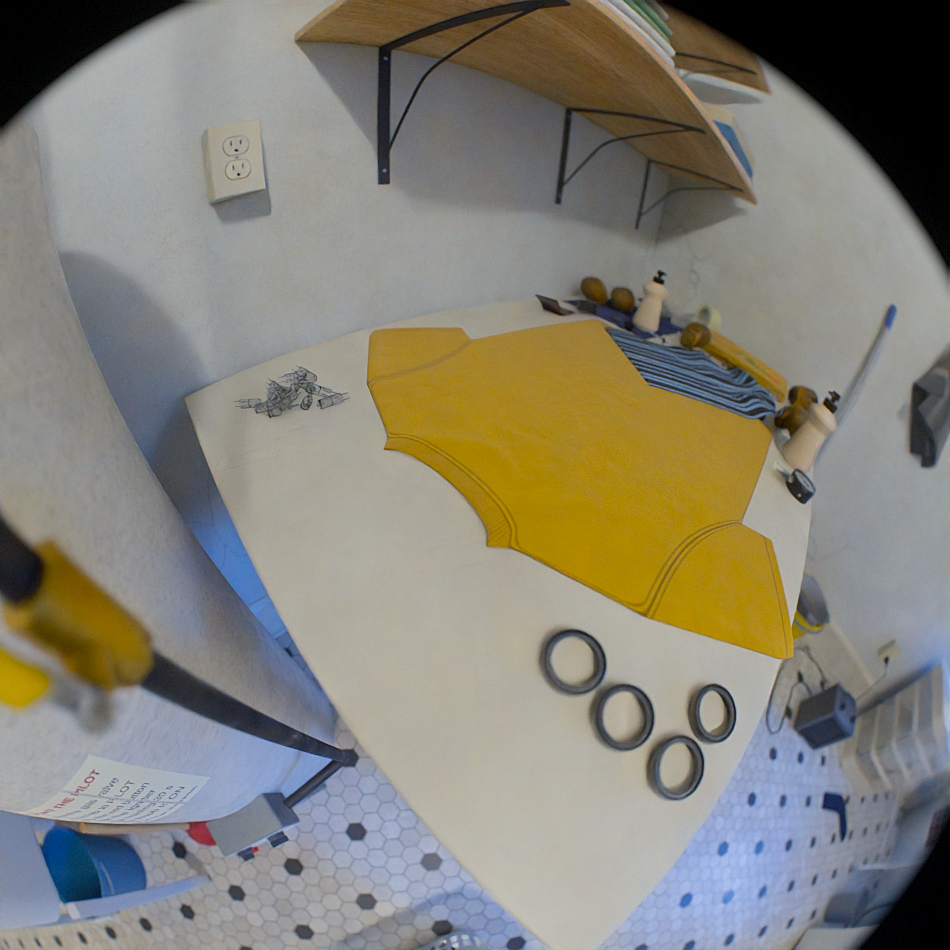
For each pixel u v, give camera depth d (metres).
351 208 0.409
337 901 0.615
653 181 0.621
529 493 0.333
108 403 0.205
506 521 0.311
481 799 0.188
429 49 0.171
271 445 0.378
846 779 0.567
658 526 0.315
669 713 0.214
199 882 0.542
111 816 0.200
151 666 0.122
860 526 0.666
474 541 0.304
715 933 0.398
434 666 0.241
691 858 0.612
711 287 0.814
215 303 0.406
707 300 0.860
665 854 0.150
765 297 0.658
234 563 0.798
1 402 0.084
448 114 0.318
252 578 0.873
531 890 0.148
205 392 0.463
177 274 0.334
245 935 0.502
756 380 0.580
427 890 0.648
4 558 0.053
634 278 0.970
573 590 0.278
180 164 0.209
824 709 0.666
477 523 0.316
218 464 0.361
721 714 0.207
